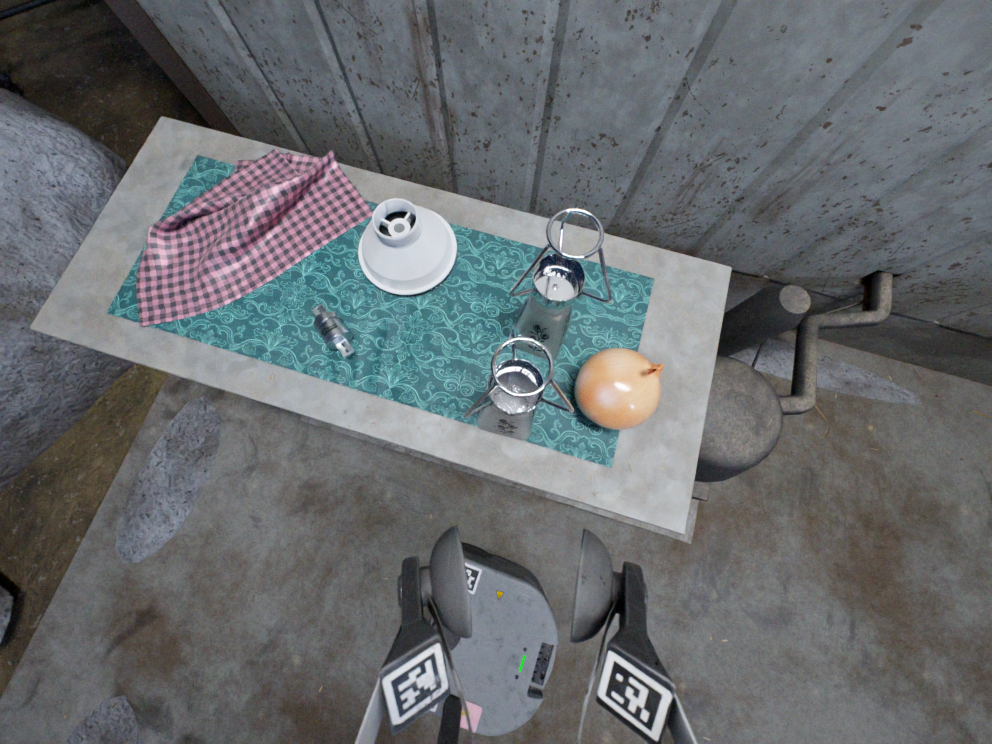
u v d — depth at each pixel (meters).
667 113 0.658
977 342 0.976
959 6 0.435
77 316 0.399
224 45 0.789
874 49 0.498
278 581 1.015
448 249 0.396
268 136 1.030
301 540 1.038
